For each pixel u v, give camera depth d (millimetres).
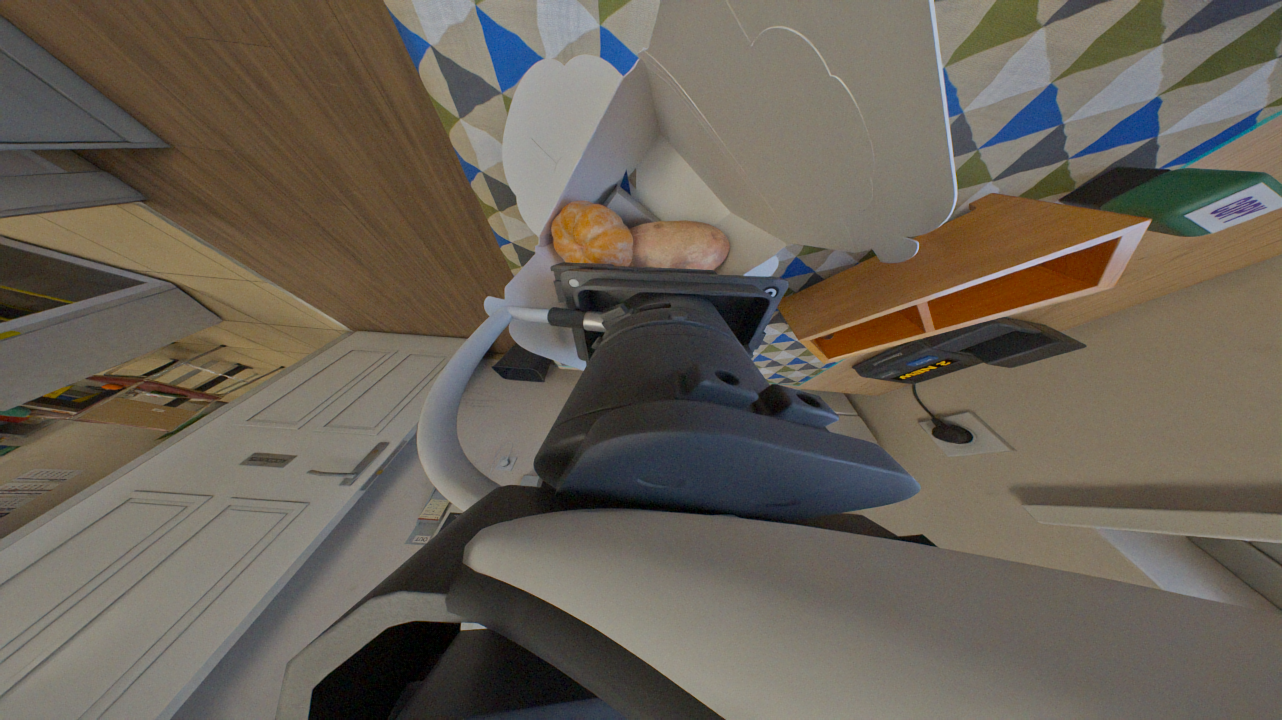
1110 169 166
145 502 817
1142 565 255
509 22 129
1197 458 236
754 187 125
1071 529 294
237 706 648
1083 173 169
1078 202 174
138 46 531
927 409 434
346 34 498
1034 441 330
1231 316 231
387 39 500
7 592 651
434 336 1529
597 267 118
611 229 141
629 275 104
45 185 696
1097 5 114
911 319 217
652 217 195
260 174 749
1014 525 336
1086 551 283
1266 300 219
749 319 110
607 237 142
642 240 168
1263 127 146
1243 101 137
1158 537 278
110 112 616
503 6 124
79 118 587
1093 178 171
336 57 526
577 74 100
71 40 529
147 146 666
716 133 106
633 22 126
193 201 842
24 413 1459
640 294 104
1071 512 281
